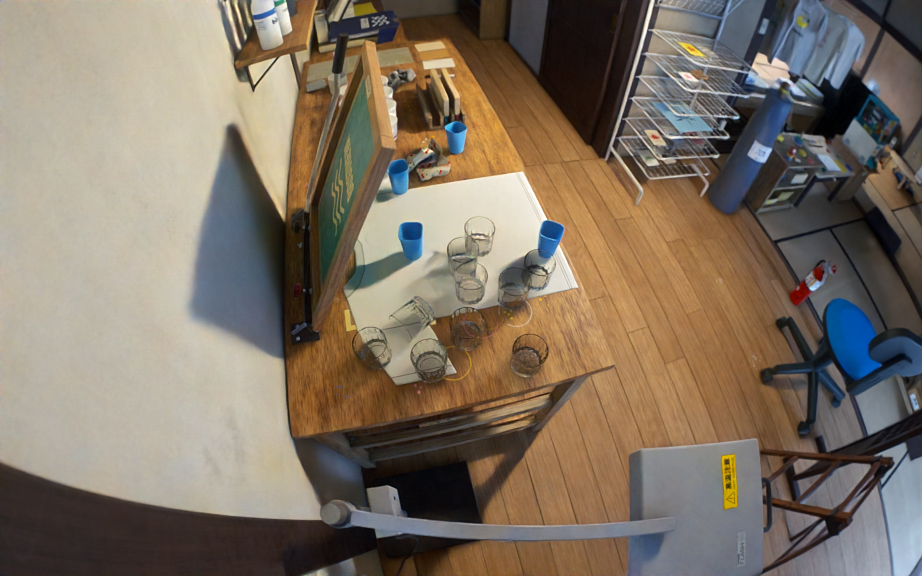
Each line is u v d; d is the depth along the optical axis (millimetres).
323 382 916
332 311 1020
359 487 1397
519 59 3347
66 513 179
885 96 3313
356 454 1233
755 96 2411
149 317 416
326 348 964
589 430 1613
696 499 618
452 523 598
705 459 660
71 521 181
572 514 1420
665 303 1948
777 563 934
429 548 1333
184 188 556
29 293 207
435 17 3992
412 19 3968
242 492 541
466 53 3402
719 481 632
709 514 597
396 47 1854
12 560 94
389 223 1175
